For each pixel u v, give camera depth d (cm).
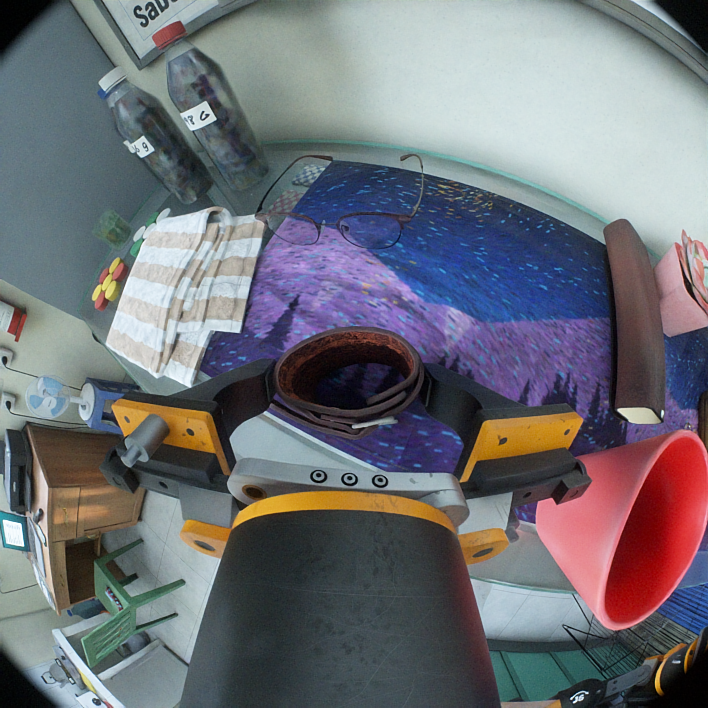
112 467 5.8
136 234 29.0
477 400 9.8
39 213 17.6
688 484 5.0
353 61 16.4
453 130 21.1
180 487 6.0
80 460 83.7
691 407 11.3
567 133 13.9
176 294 20.6
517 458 6.8
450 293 19.1
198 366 20.6
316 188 25.1
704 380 11.2
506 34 8.0
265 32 13.3
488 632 69.8
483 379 16.9
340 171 25.4
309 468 5.1
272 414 18.6
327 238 22.5
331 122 25.9
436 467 15.8
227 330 20.6
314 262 21.9
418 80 16.7
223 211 21.8
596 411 14.4
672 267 10.8
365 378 18.3
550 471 6.3
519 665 44.0
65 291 28.5
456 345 17.9
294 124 27.6
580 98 9.7
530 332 17.2
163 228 23.1
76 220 25.4
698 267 7.7
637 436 12.8
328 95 21.8
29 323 62.2
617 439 13.3
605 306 16.4
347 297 20.4
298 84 20.8
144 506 116.7
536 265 18.6
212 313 20.8
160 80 19.2
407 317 19.1
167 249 22.4
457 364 17.5
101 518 81.1
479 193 21.8
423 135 23.4
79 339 95.7
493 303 18.3
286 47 15.5
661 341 11.0
